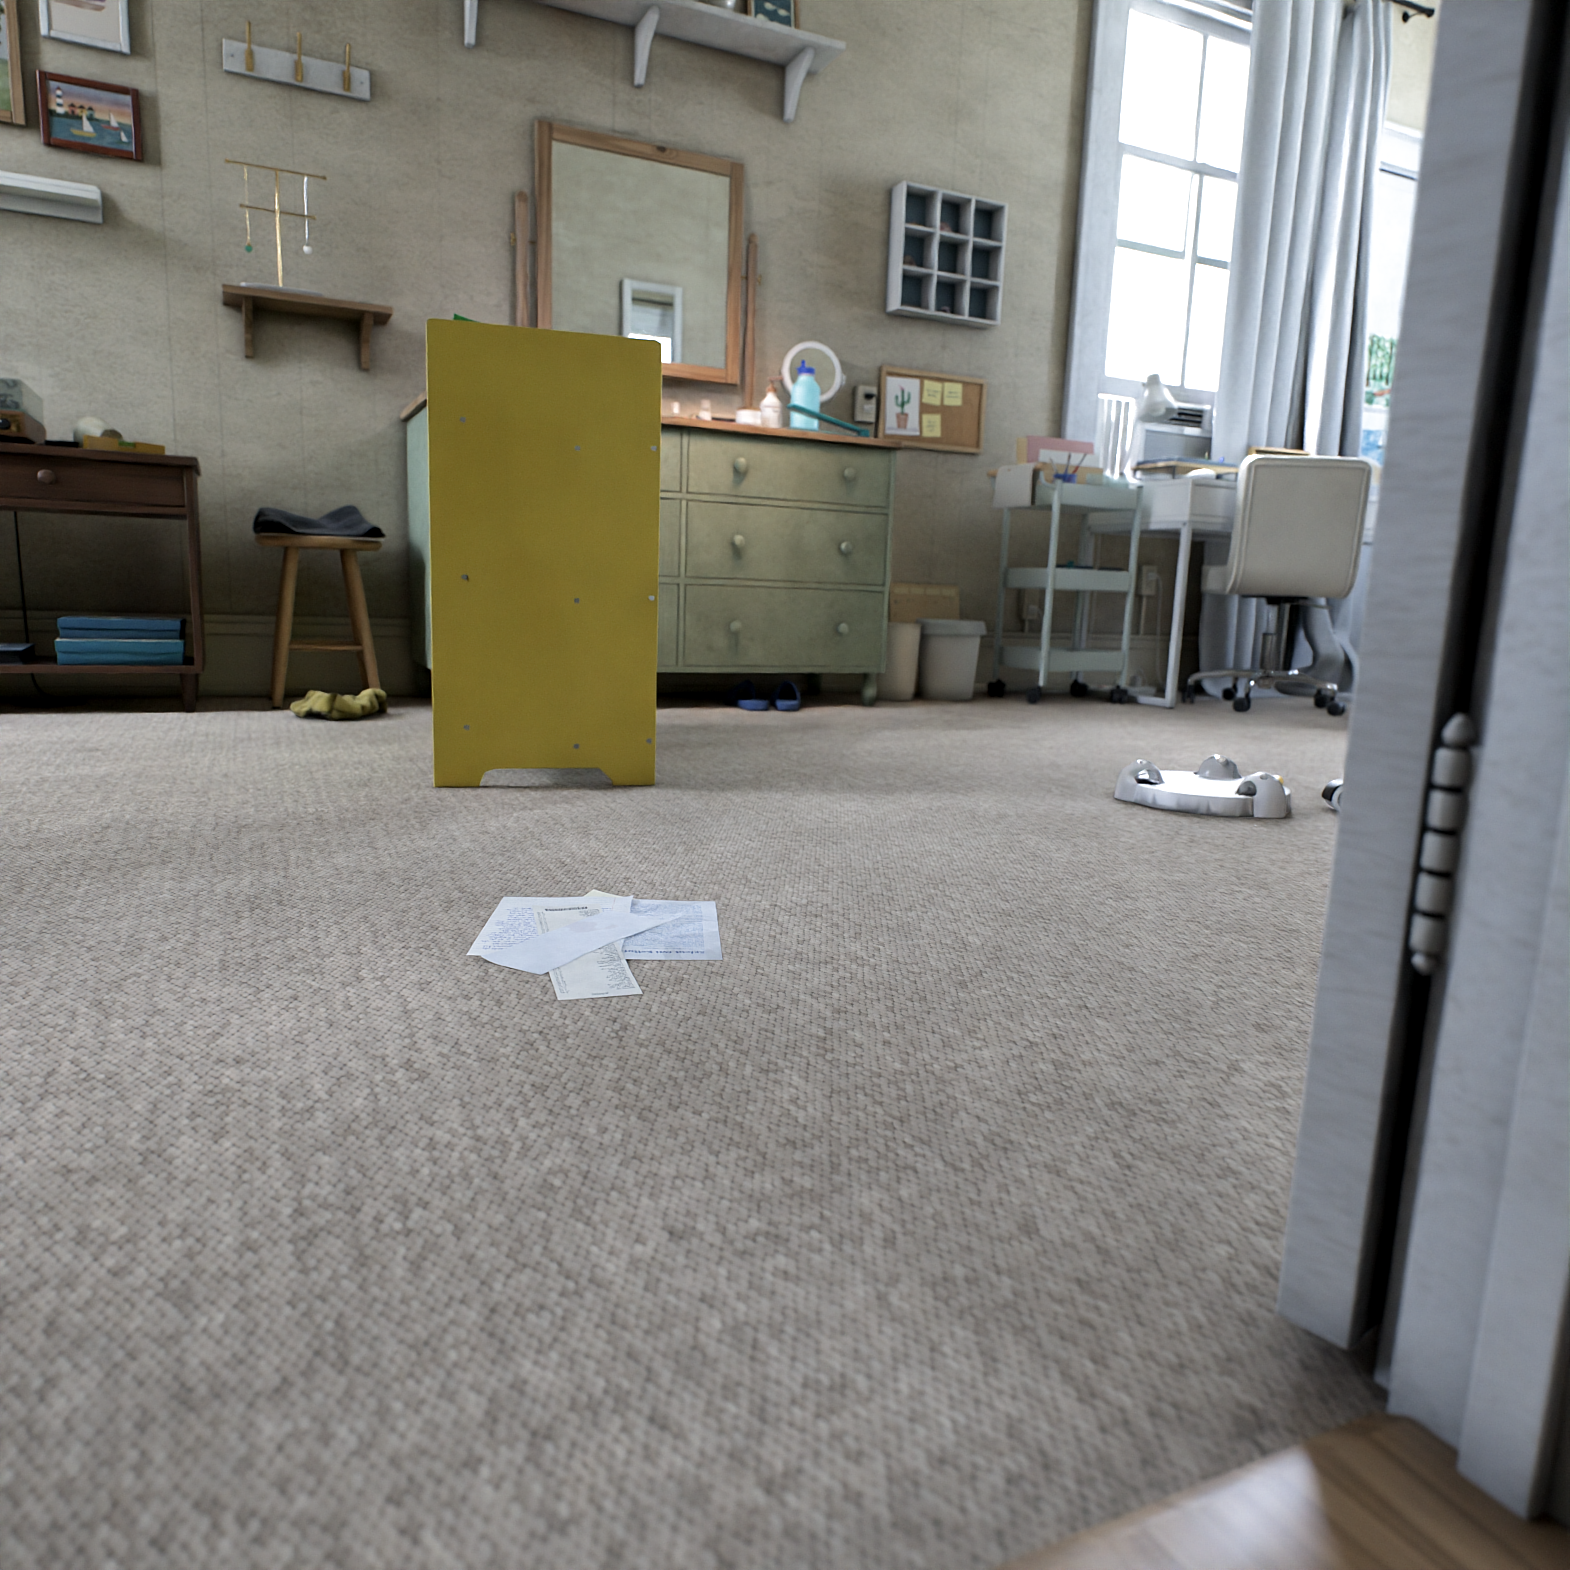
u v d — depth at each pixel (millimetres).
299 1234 624
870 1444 486
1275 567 3864
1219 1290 605
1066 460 4002
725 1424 494
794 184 3704
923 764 2443
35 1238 611
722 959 1111
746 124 3603
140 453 2678
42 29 2798
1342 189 4553
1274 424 4633
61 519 3003
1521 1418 446
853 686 4099
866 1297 587
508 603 1941
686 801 1922
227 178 3031
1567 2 453
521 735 1986
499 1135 744
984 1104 816
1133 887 1454
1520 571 445
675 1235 637
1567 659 430
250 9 2989
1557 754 435
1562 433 429
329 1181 680
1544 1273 436
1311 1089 536
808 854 1569
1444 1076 482
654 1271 603
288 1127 744
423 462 3050
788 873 1460
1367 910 509
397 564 3381
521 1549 427
